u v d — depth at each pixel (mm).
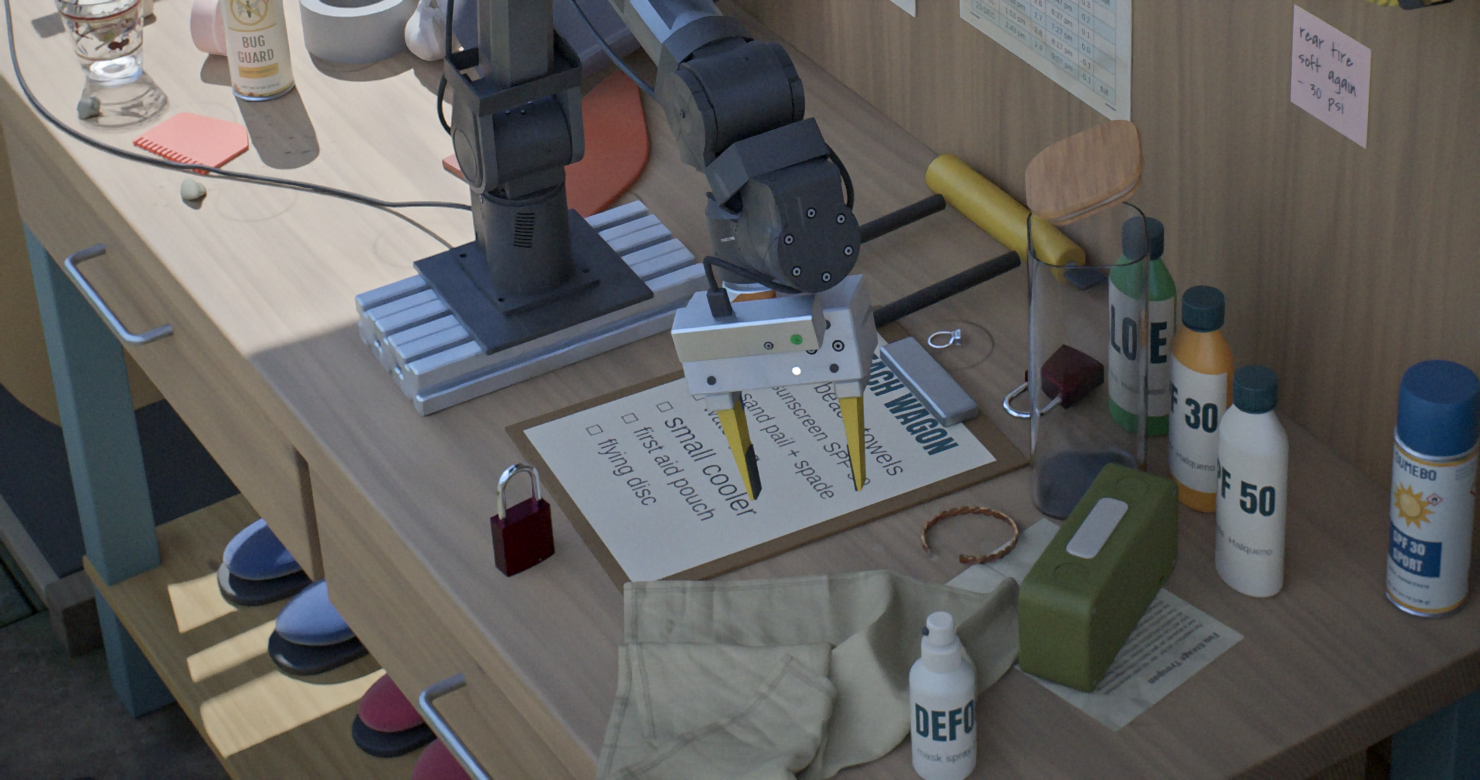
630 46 2686
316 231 2564
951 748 1962
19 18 2899
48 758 3293
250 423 2541
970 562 2158
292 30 2853
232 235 2565
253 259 2533
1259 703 2028
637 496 2237
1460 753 2139
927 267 2475
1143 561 2076
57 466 3611
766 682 2050
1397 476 2056
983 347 2379
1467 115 2006
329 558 2464
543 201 2346
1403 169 2079
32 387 3622
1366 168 2114
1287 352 2260
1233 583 2120
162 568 3272
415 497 2256
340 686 3101
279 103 2743
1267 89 2184
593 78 2753
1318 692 2034
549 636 2119
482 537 2214
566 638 2117
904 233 2518
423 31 2756
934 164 2549
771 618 2122
